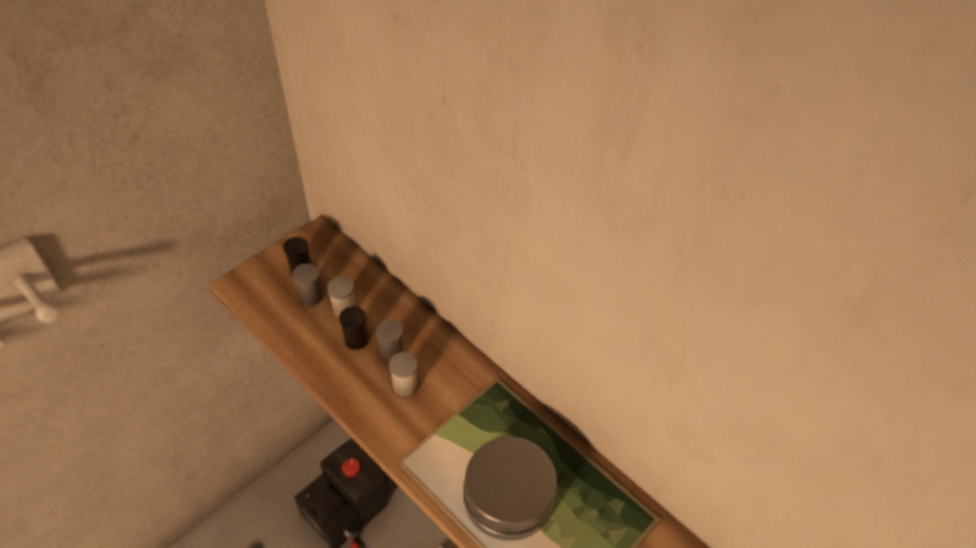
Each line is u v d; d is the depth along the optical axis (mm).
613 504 919
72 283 987
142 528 1398
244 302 1088
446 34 729
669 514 917
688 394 763
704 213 614
